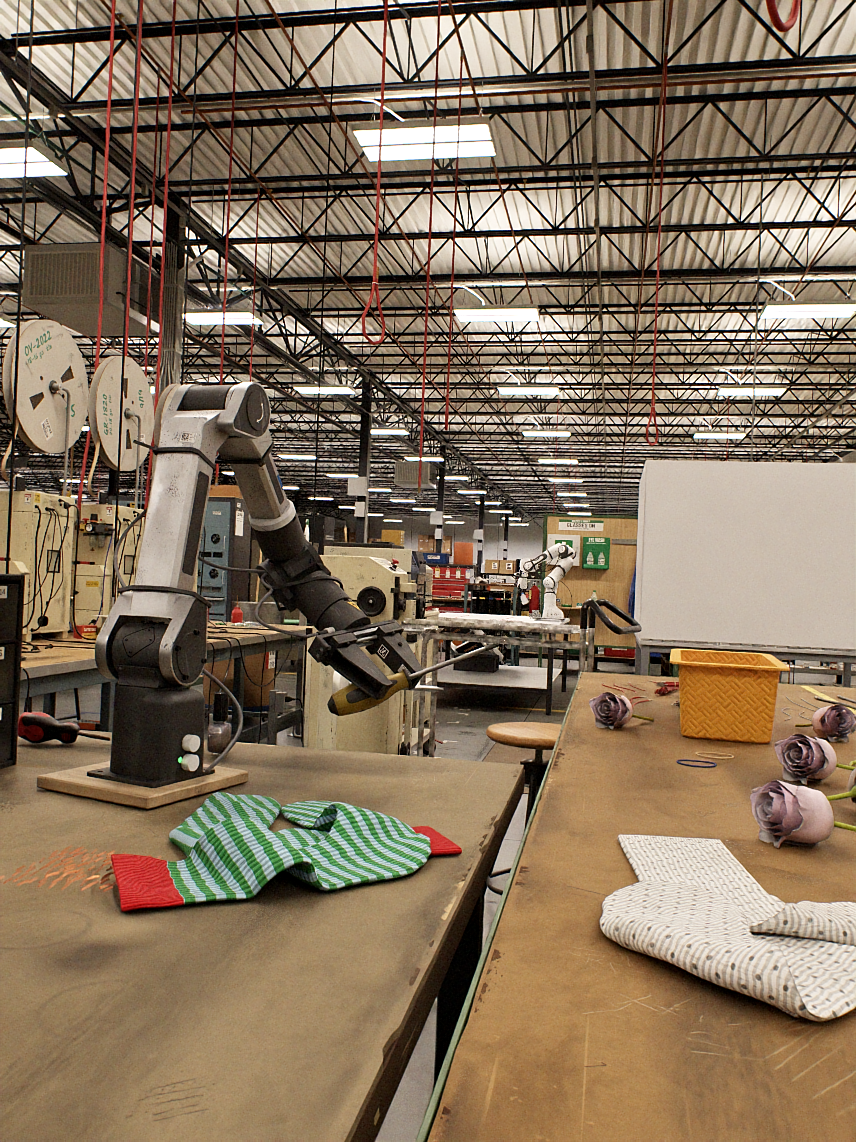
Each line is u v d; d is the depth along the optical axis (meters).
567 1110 0.394
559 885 0.689
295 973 0.518
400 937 0.577
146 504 5.354
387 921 0.602
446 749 6.099
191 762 0.916
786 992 0.476
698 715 1.394
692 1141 0.376
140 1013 0.464
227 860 0.651
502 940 0.579
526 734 2.749
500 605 10.656
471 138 8.060
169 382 12.149
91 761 1.056
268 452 1.099
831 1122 0.394
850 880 0.731
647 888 0.659
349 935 0.576
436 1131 0.375
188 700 0.924
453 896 0.655
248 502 1.137
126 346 5.174
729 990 0.518
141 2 5.191
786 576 4.584
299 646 6.383
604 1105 0.399
